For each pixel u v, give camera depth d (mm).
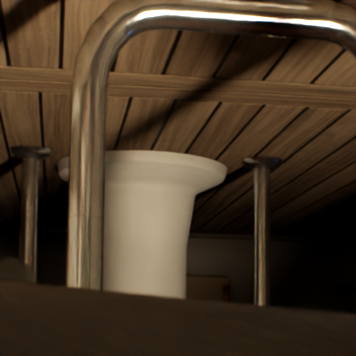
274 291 2298
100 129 603
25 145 1244
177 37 801
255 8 625
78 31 784
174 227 1330
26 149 1246
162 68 888
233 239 2297
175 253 1333
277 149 1241
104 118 608
